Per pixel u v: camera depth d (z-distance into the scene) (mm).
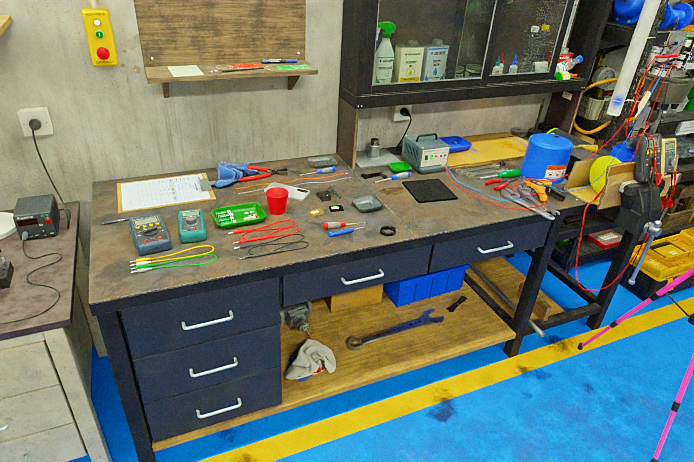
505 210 1830
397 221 1717
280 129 2049
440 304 2372
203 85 1834
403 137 2152
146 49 1680
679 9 2288
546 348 2377
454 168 2123
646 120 1842
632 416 2062
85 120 1733
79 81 1664
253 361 1638
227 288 1440
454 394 2108
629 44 2285
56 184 1803
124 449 1808
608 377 2240
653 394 2170
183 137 1903
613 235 3037
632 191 1823
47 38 1566
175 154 1924
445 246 1731
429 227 1694
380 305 2341
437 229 1686
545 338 2436
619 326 2543
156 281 1362
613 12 2401
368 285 1674
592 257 2940
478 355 2312
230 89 1881
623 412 2077
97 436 1607
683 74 1753
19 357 1351
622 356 2360
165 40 1689
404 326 2204
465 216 1774
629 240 2220
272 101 1973
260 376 1689
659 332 2522
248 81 1894
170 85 1787
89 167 1819
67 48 1602
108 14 1552
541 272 2048
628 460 1885
